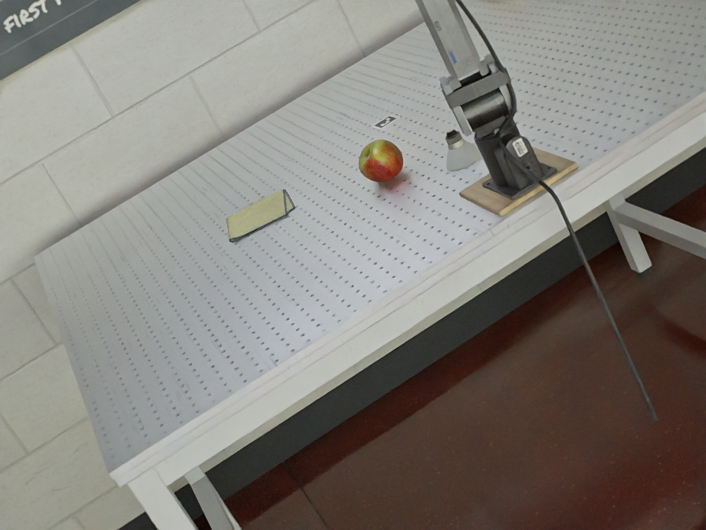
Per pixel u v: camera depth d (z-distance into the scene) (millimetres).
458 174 1874
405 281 1633
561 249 3272
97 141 2774
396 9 2938
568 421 2719
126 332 1954
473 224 1689
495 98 1657
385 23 2938
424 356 3213
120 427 1656
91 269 2330
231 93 2852
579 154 1726
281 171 2303
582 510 2438
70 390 2907
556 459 2621
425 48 2571
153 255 2227
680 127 1726
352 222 1908
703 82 1740
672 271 3062
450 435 2892
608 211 3041
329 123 2427
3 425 2873
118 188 2819
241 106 2869
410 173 1974
